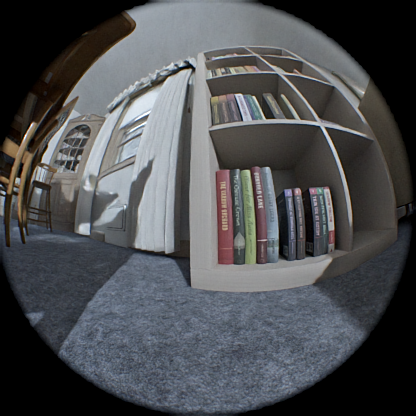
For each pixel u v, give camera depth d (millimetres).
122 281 237
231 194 318
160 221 545
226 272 238
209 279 246
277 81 329
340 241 191
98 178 1071
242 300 185
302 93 339
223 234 302
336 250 198
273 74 296
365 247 119
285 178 535
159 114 742
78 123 1269
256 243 278
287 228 262
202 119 329
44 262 130
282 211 301
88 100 1151
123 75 1005
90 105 1295
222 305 176
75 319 54
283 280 197
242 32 426
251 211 291
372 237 131
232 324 120
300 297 142
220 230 308
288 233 253
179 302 186
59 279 116
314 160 306
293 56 277
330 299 93
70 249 372
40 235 358
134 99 1303
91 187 970
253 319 123
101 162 1152
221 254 296
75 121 1209
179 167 641
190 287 257
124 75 1013
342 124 279
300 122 235
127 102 1384
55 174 1046
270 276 208
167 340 86
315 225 229
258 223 277
